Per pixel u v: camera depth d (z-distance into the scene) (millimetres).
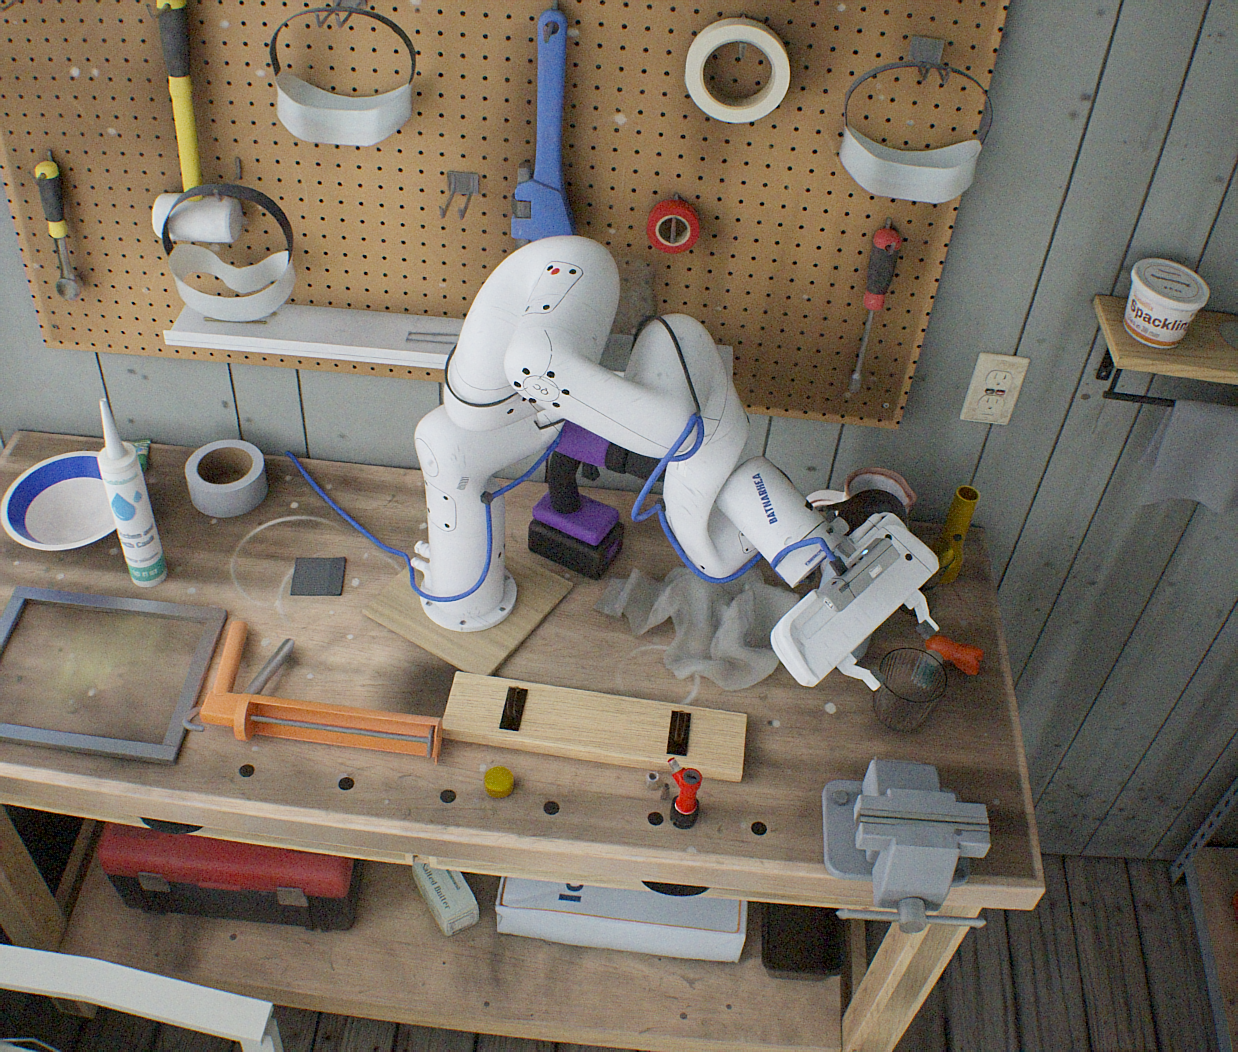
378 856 1524
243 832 1516
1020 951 2244
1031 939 2264
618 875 1398
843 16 1272
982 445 1700
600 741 1458
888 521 1332
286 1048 2024
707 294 1535
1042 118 1353
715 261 1501
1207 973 2145
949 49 1285
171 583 1612
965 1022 2136
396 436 1770
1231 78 1287
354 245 1524
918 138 1363
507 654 1556
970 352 1589
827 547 1231
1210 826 2231
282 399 1738
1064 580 1869
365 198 1476
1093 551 1816
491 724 1465
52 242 1547
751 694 1547
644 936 1896
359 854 1525
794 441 1719
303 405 1744
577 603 1638
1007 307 1536
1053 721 2104
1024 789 1464
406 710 1493
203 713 1419
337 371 1665
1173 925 2291
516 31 1315
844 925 1931
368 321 1574
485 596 1562
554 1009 1871
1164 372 1417
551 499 1640
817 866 1374
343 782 1413
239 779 1403
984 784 1466
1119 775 2203
